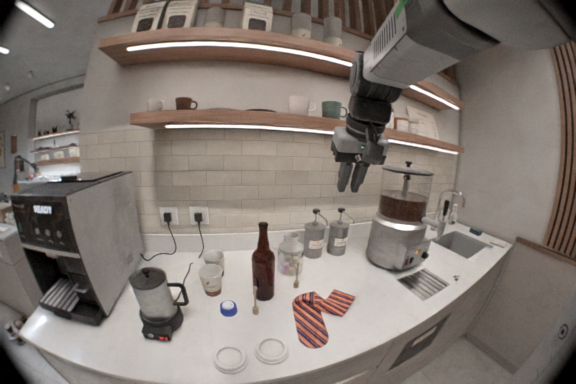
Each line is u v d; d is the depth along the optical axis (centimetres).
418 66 14.5
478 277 59.2
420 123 105.4
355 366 43.1
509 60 67.7
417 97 98.6
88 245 34.3
